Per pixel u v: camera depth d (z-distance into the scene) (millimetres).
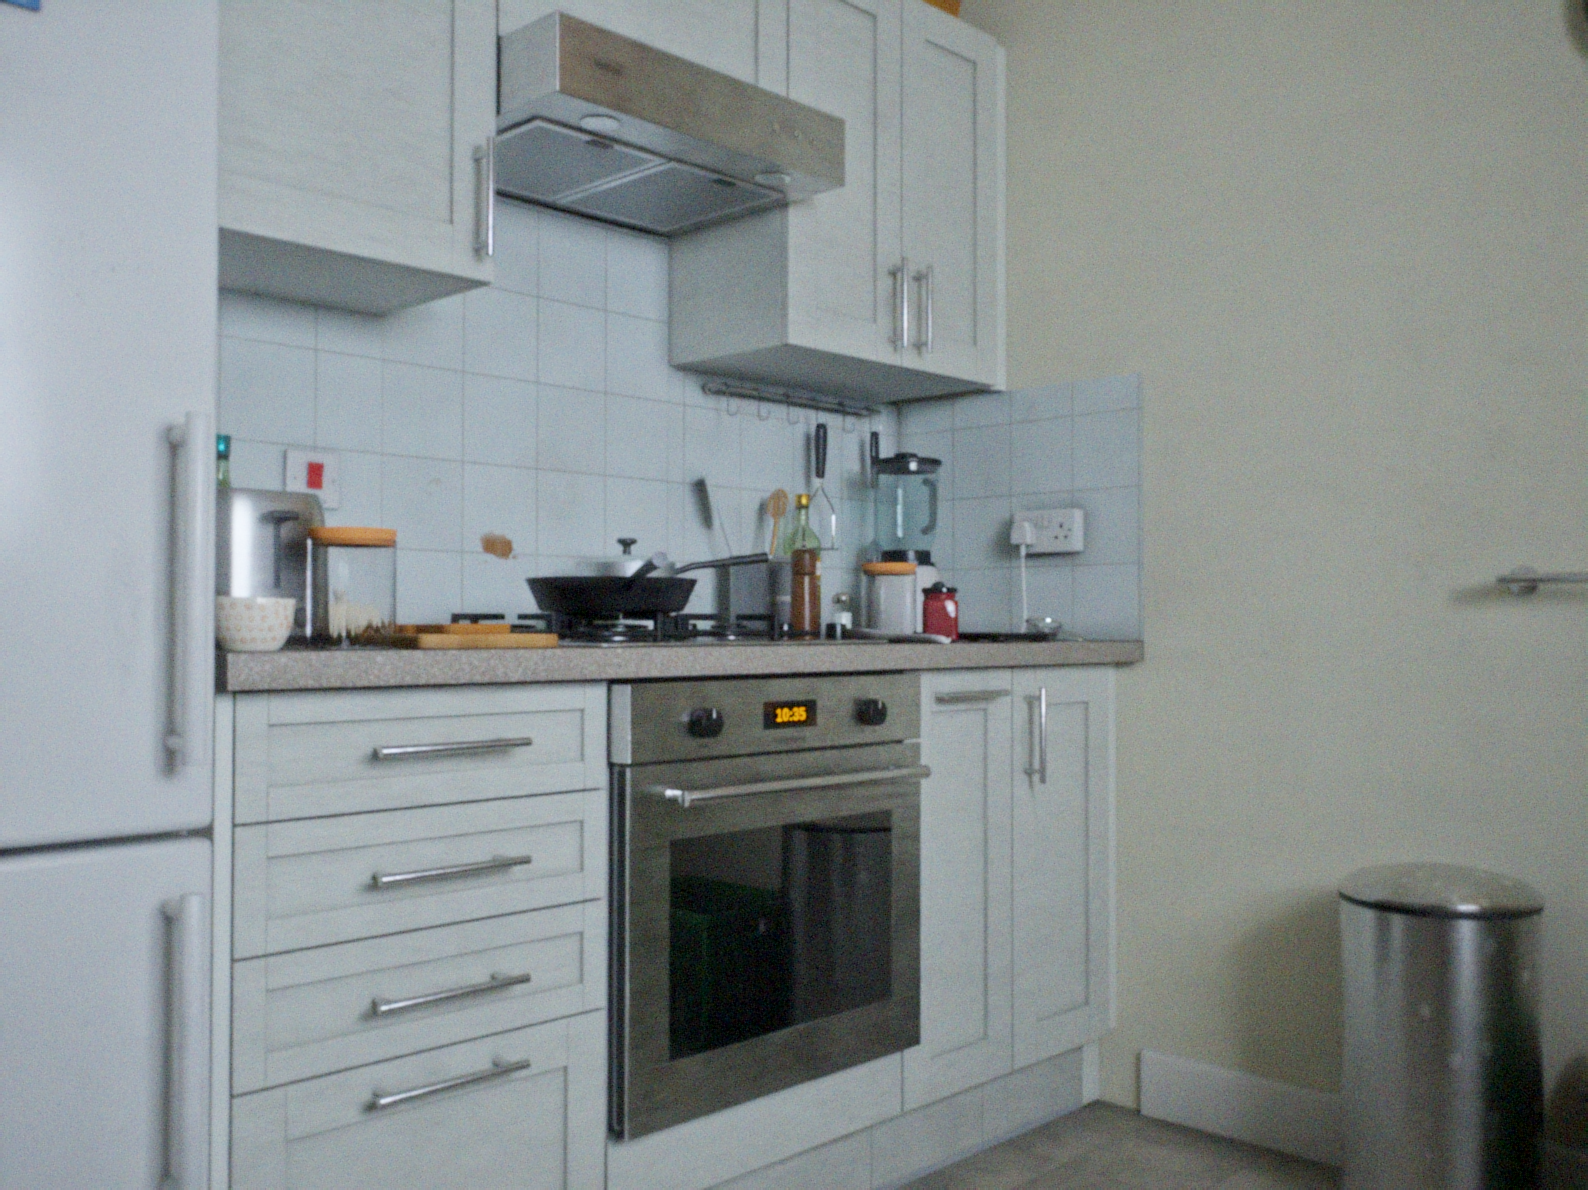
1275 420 2584
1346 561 2490
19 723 1313
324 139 1880
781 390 2929
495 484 2428
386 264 1956
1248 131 2629
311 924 1569
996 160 2941
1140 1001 2756
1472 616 2343
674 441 2719
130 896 1382
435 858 1690
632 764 1901
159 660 1404
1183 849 2698
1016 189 2987
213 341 1448
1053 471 2903
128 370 1387
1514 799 2294
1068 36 2903
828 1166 2255
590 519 2572
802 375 2810
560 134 2127
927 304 2711
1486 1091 2058
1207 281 2681
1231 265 2648
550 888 1799
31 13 1328
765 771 2017
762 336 2536
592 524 2576
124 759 1379
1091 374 2853
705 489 2774
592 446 2578
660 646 1961
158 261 1408
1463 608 2353
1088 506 2845
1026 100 2972
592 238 2583
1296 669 2549
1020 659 2464
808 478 2983
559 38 1976
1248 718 2611
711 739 1944
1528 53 2297
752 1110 2047
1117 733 2800
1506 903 2070
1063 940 2634
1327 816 2506
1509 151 2315
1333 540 2506
